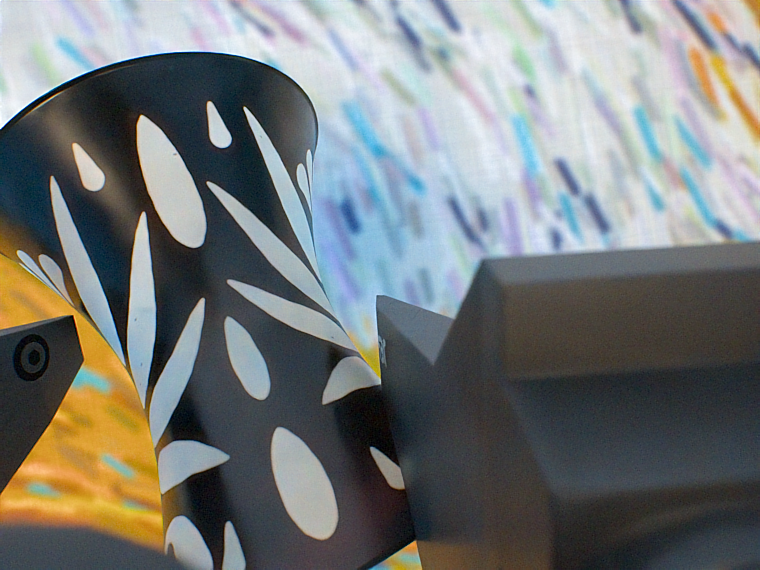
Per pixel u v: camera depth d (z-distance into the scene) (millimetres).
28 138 94
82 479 222
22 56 215
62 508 223
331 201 222
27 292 218
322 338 103
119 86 94
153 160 97
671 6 224
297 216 115
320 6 219
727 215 229
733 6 225
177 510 89
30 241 103
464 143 223
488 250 225
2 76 215
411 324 79
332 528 79
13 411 93
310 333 102
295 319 102
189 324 97
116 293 100
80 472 222
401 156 222
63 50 215
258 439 88
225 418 90
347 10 219
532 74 223
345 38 219
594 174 226
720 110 227
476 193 224
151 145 96
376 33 220
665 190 227
